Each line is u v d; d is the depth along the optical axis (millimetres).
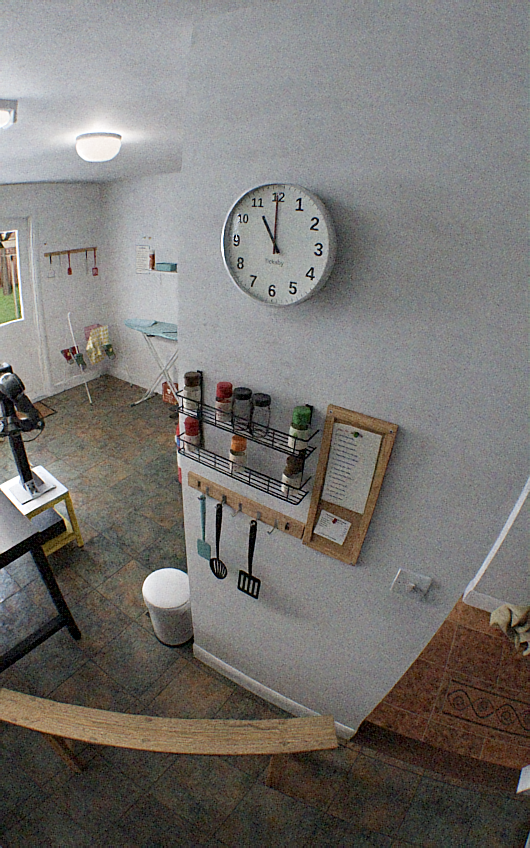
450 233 539
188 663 1634
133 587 2024
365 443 764
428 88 445
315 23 471
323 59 505
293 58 529
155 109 1258
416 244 578
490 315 553
